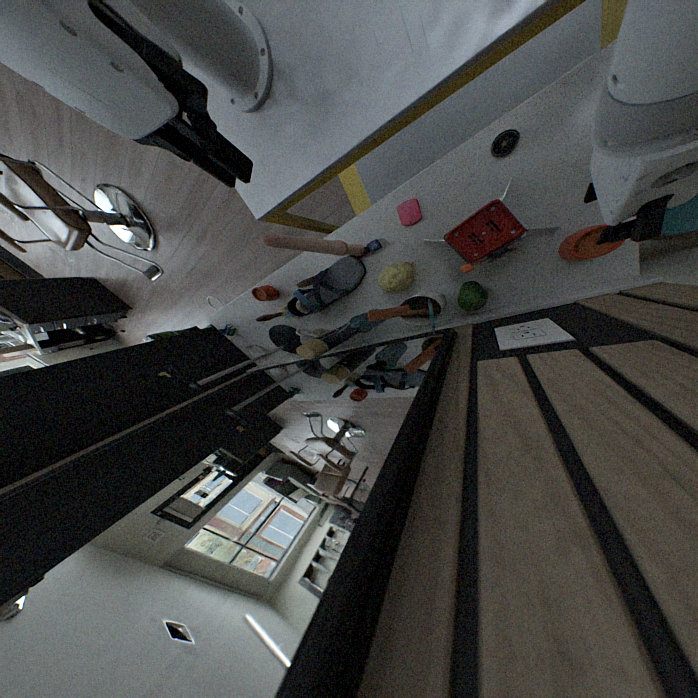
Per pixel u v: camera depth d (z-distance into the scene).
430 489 0.122
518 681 0.059
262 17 0.299
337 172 0.415
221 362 0.935
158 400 0.739
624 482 0.094
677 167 0.135
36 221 1.457
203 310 2.207
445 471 0.130
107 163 1.421
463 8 0.242
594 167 0.188
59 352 3.467
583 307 0.322
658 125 0.114
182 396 0.793
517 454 0.125
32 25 0.116
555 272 0.385
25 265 3.149
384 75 0.294
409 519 0.111
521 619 0.069
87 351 3.699
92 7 0.120
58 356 3.447
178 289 2.116
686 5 0.075
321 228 0.683
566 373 0.179
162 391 0.754
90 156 1.433
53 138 1.444
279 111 0.361
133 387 0.702
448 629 0.072
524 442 0.131
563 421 0.135
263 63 0.323
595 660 0.058
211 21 0.266
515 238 0.324
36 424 0.546
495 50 0.261
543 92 0.269
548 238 0.358
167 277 2.047
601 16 0.452
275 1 0.286
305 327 0.736
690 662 0.054
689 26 0.079
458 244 0.349
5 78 1.279
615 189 0.165
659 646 0.059
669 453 0.098
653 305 0.242
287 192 0.443
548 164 0.306
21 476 0.510
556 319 0.314
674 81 0.095
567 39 0.481
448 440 0.154
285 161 0.407
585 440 0.118
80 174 1.572
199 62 0.295
